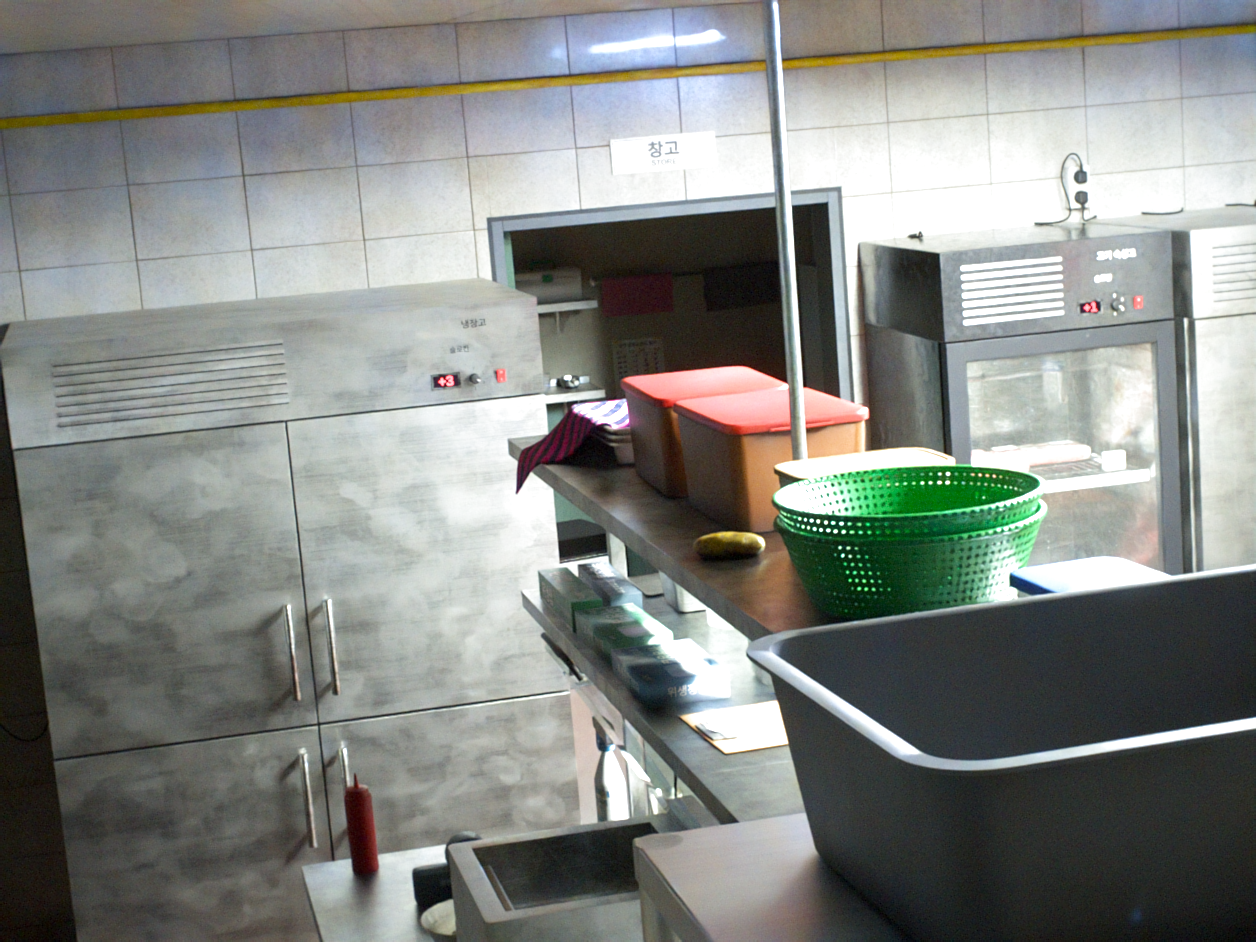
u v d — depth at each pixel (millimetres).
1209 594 1765
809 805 1637
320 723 5473
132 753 5355
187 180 5955
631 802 4648
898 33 6335
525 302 5405
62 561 5245
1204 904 1414
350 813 4464
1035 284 5858
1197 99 6575
